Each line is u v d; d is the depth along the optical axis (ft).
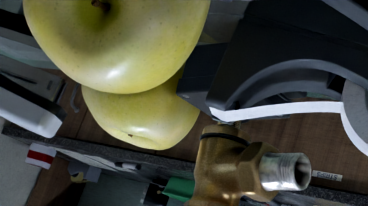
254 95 1.127
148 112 1.466
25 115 1.654
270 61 1.040
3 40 2.201
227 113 1.077
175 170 6.955
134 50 0.921
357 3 0.664
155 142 1.538
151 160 7.078
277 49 1.042
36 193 8.917
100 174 9.471
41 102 1.666
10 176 8.773
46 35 0.930
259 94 1.139
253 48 1.045
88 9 0.954
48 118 1.664
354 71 1.027
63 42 0.928
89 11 0.956
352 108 1.066
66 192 9.293
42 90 1.698
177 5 0.935
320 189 5.963
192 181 7.272
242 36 1.049
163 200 7.776
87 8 0.953
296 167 1.331
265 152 1.320
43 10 0.920
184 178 7.347
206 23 7.569
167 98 1.477
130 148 7.390
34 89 1.697
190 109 1.531
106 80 0.949
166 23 0.929
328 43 1.036
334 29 1.043
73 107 8.002
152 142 1.567
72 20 0.935
